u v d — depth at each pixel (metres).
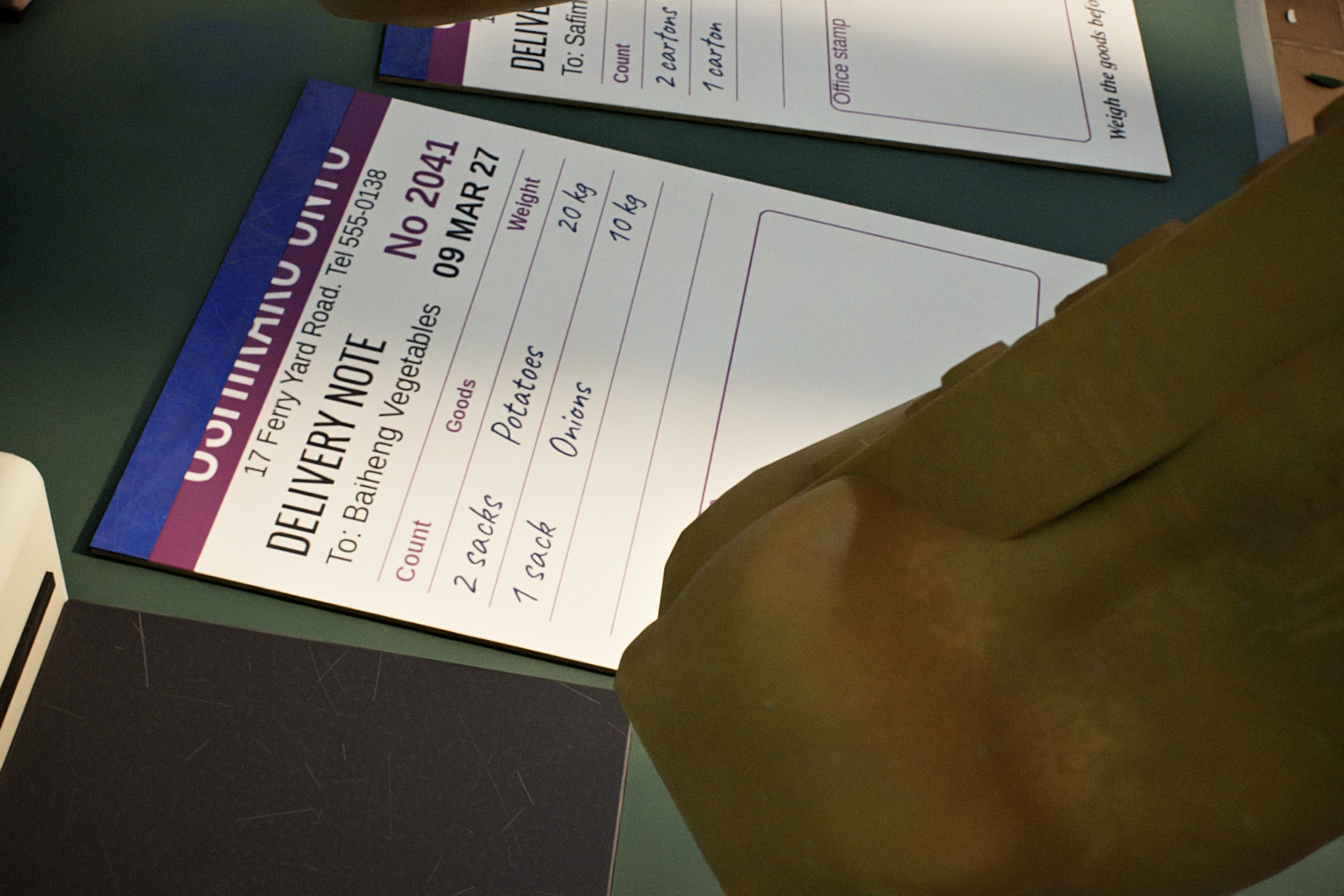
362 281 0.409
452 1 0.077
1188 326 0.053
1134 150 0.478
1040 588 0.060
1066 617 0.060
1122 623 0.060
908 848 0.059
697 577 0.066
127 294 0.399
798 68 0.478
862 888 0.061
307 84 0.446
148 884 0.277
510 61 0.463
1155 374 0.055
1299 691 0.056
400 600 0.358
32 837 0.279
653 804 0.341
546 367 0.401
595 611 0.363
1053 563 0.060
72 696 0.294
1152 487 0.056
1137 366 0.055
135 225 0.412
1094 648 0.061
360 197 0.425
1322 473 0.051
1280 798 0.058
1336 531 0.053
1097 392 0.056
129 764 0.288
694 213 0.438
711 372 0.407
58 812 0.282
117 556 0.356
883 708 0.060
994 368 0.059
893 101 0.475
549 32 0.472
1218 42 0.517
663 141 0.456
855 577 0.061
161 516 0.361
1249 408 0.052
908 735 0.060
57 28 0.449
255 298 0.400
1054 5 0.512
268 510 0.366
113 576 0.354
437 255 0.417
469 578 0.363
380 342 0.398
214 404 0.381
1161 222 0.465
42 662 0.298
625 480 0.385
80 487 0.366
